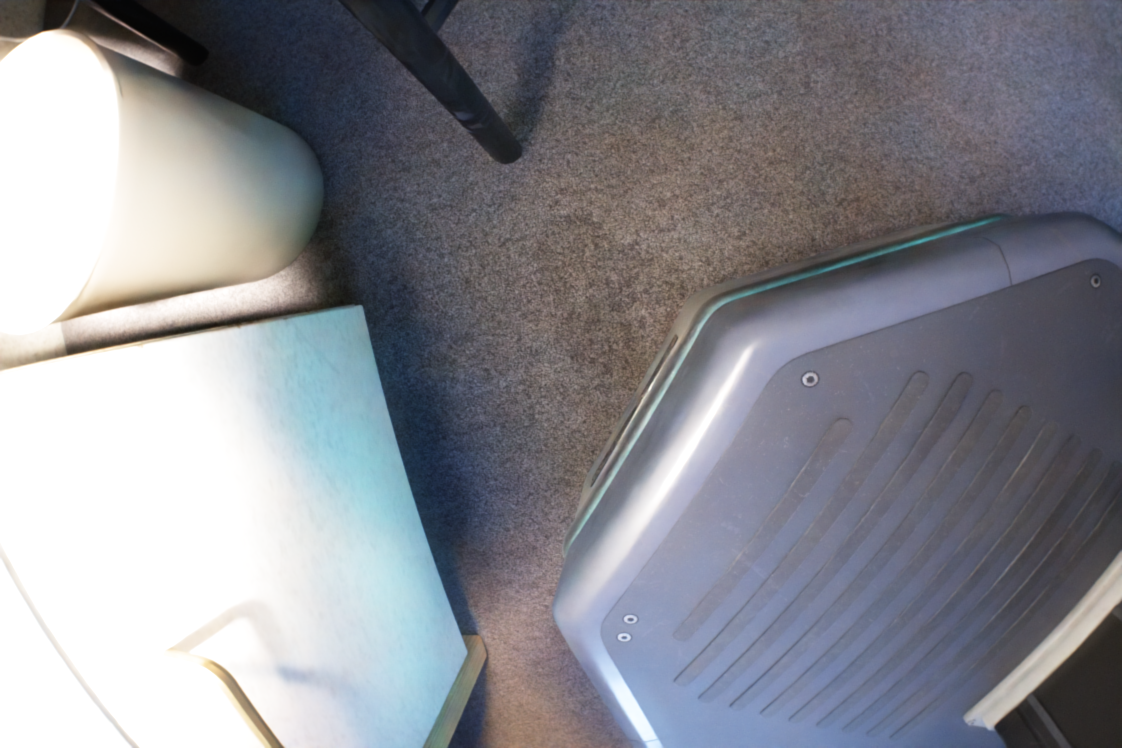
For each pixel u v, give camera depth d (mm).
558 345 493
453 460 535
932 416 220
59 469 158
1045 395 208
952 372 214
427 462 540
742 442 237
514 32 428
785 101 411
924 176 406
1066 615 231
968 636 243
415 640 404
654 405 328
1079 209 381
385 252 495
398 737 335
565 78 434
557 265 476
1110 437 205
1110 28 316
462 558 563
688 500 248
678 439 247
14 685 110
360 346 413
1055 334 201
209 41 465
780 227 440
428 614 438
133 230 266
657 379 366
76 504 162
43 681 121
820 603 251
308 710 257
